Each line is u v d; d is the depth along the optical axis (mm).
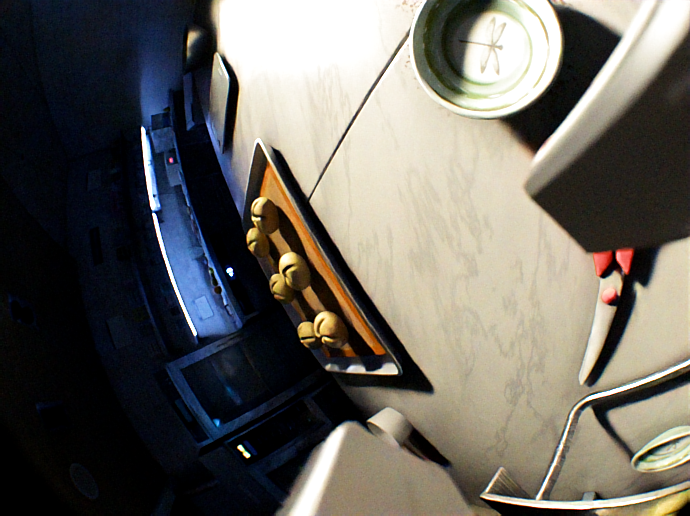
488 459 218
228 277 1635
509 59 114
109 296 1405
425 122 177
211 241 1703
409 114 185
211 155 2115
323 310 387
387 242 242
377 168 224
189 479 831
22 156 562
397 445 313
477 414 215
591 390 115
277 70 301
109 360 1095
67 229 1322
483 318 185
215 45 499
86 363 798
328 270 332
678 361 55
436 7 123
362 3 177
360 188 248
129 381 1120
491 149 149
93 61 1132
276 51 291
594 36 78
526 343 159
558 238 130
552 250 134
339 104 235
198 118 1058
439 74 144
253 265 1788
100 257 1501
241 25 359
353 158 243
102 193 1775
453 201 180
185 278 1987
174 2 1373
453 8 121
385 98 195
